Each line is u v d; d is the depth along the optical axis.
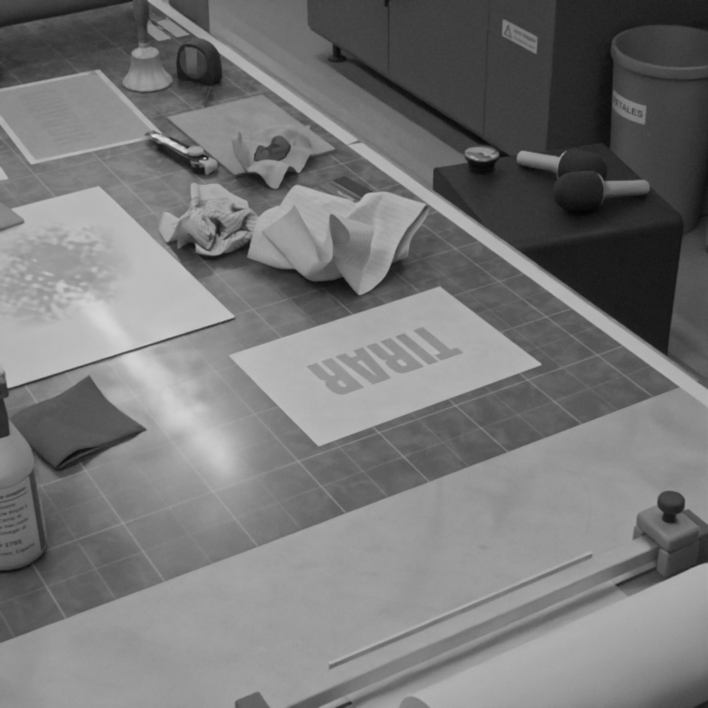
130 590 1.390
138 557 1.429
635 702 1.157
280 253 1.885
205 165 2.125
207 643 1.330
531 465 1.549
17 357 1.724
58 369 1.702
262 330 1.775
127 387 1.675
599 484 1.521
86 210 2.035
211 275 1.887
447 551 1.435
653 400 1.648
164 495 1.510
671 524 1.376
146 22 2.359
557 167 3.137
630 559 1.365
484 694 1.122
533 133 3.834
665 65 3.793
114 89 2.397
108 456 1.566
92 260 1.916
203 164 2.128
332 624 1.350
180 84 2.413
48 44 2.569
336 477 1.533
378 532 1.459
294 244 1.847
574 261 3.017
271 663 1.309
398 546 1.441
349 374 1.693
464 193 3.146
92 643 1.331
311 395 1.659
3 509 1.369
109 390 1.670
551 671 1.143
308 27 5.078
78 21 2.663
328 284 1.866
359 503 1.497
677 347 3.358
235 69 2.466
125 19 2.669
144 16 2.349
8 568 1.409
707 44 3.711
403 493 1.511
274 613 1.363
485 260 1.916
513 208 3.087
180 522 1.474
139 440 1.590
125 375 1.696
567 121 3.799
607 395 1.656
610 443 1.581
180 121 2.280
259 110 2.313
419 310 1.811
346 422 1.615
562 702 1.130
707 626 1.195
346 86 4.640
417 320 1.792
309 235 1.804
